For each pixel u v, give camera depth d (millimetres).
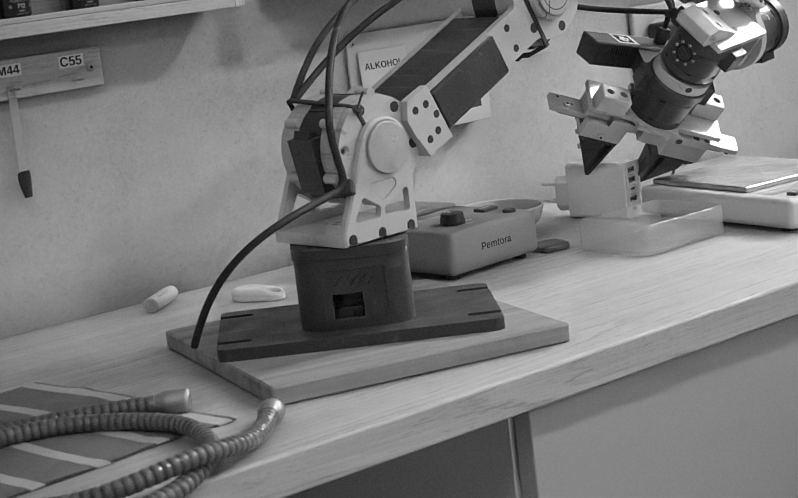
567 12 1501
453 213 1609
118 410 1225
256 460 1115
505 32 1445
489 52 1425
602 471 1348
